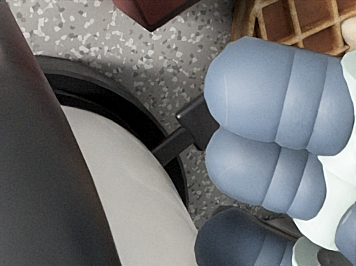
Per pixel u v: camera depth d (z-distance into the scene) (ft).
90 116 0.670
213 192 1.016
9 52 0.240
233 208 0.251
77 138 0.600
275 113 0.165
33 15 0.666
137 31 0.746
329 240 0.224
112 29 0.728
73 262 0.172
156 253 0.493
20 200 0.167
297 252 0.238
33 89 0.210
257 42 0.167
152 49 0.775
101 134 0.638
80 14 0.693
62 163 0.185
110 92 0.719
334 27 0.819
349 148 0.169
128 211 0.526
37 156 0.180
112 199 0.529
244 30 0.766
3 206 0.165
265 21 0.778
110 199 0.528
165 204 0.601
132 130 0.754
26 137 0.181
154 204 0.575
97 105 0.751
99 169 0.565
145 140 0.818
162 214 0.569
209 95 0.174
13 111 0.188
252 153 0.207
